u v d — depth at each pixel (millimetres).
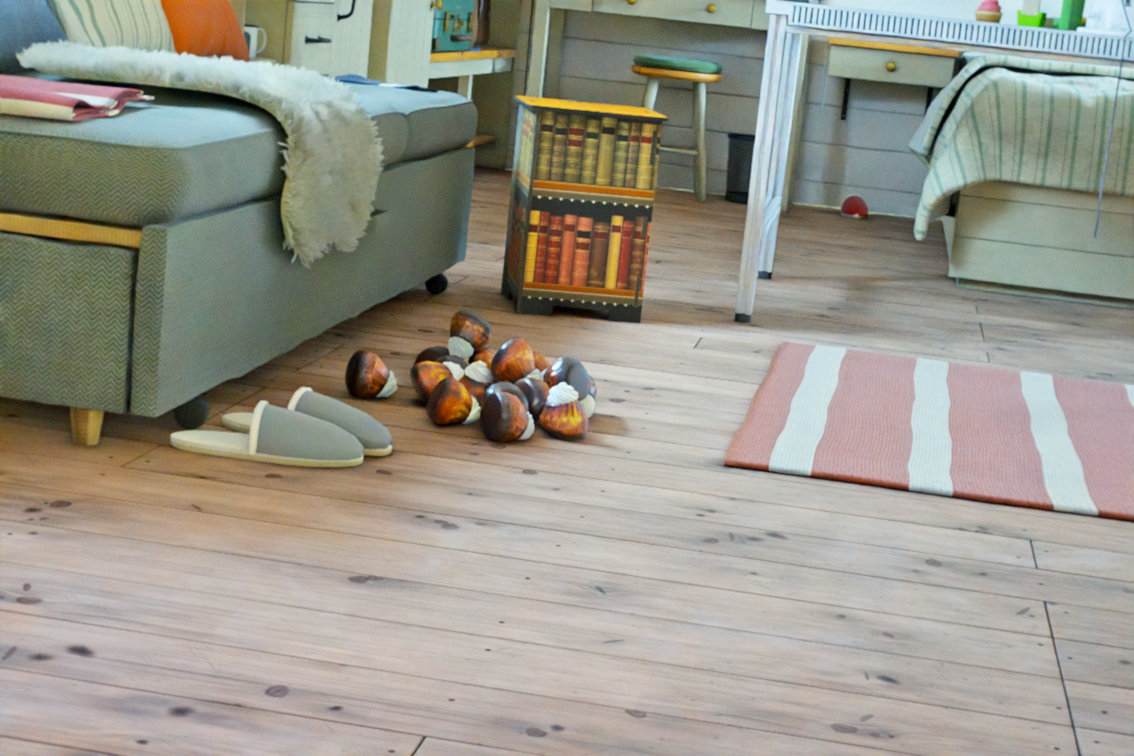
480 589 2229
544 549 2415
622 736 1827
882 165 7257
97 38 3599
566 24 7361
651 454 2987
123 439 2740
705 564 2424
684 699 1943
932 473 3027
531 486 2719
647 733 1841
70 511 2366
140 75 3035
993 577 2503
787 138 5050
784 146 5055
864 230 6621
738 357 3911
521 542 2435
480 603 2178
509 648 2039
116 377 2641
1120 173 5169
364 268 3588
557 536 2479
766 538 2575
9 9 3269
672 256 5389
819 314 4600
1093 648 2249
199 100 3222
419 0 5843
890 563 2518
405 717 1817
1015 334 4612
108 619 1998
